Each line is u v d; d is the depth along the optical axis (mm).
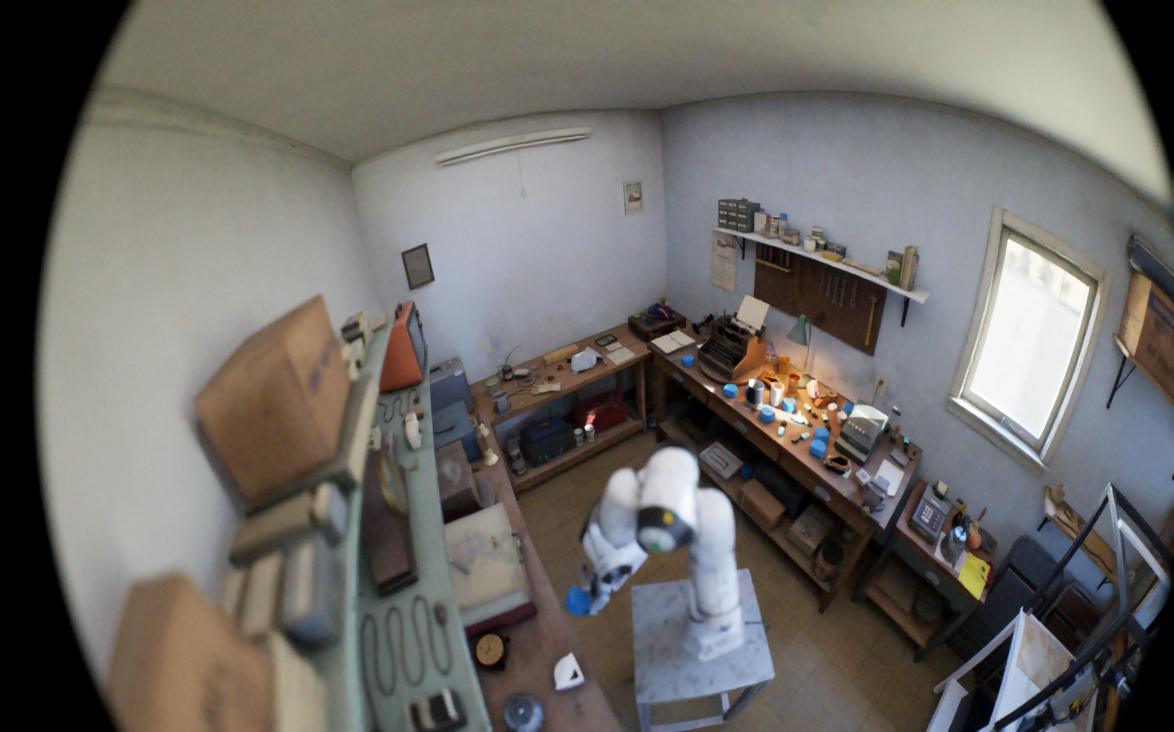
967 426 1107
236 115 304
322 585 250
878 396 1636
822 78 1091
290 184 719
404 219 1909
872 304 1498
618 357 2719
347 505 398
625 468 2853
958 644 1015
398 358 1323
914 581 1405
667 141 2615
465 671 515
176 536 146
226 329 373
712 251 2604
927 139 928
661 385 2785
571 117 2230
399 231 1920
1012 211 643
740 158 2042
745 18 661
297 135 667
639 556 942
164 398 173
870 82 926
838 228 1591
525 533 1398
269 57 244
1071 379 493
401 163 1750
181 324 226
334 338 546
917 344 1329
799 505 1969
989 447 983
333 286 1124
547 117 2138
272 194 591
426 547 753
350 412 515
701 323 2660
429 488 918
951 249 1013
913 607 1284
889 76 769
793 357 2194
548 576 2115
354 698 198
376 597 623
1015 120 430
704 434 2654
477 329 2501
